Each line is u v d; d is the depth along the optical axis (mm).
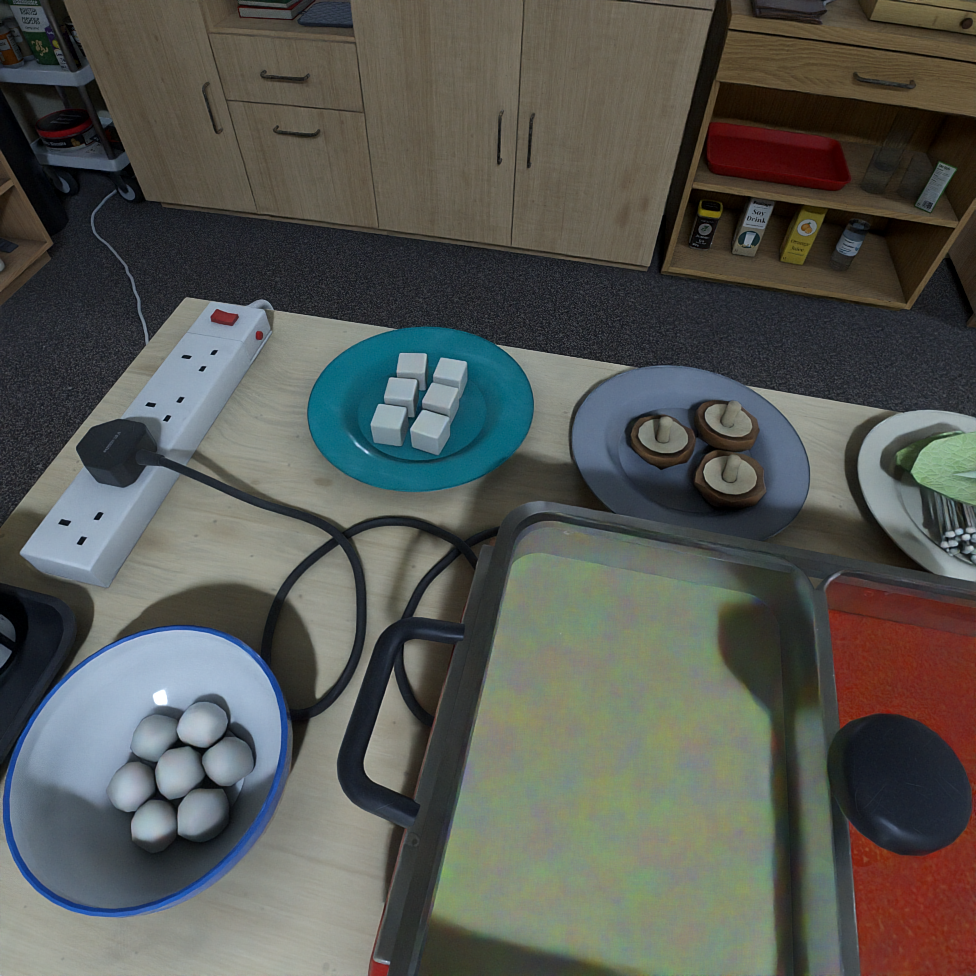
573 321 1794
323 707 400
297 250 1990
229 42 1599
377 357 584
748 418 533
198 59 1651
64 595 450
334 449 515
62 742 352
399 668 415
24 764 327
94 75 1744
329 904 340
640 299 1861
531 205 1789
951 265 2013
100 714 372
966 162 1577
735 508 494
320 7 1655
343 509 499
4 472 1440
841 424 563
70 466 521
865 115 1768
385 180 1825
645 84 1476
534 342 1736
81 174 2288
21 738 327
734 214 2056
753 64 1391
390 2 1451
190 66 1670
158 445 498
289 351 610
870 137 1810
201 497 504
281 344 616
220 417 557
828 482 523
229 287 1870
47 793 336
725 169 1654
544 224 1828
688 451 508
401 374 556
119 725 377
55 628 427
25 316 1784
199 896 340
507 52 1486
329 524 477
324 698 403
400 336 600
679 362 1697
